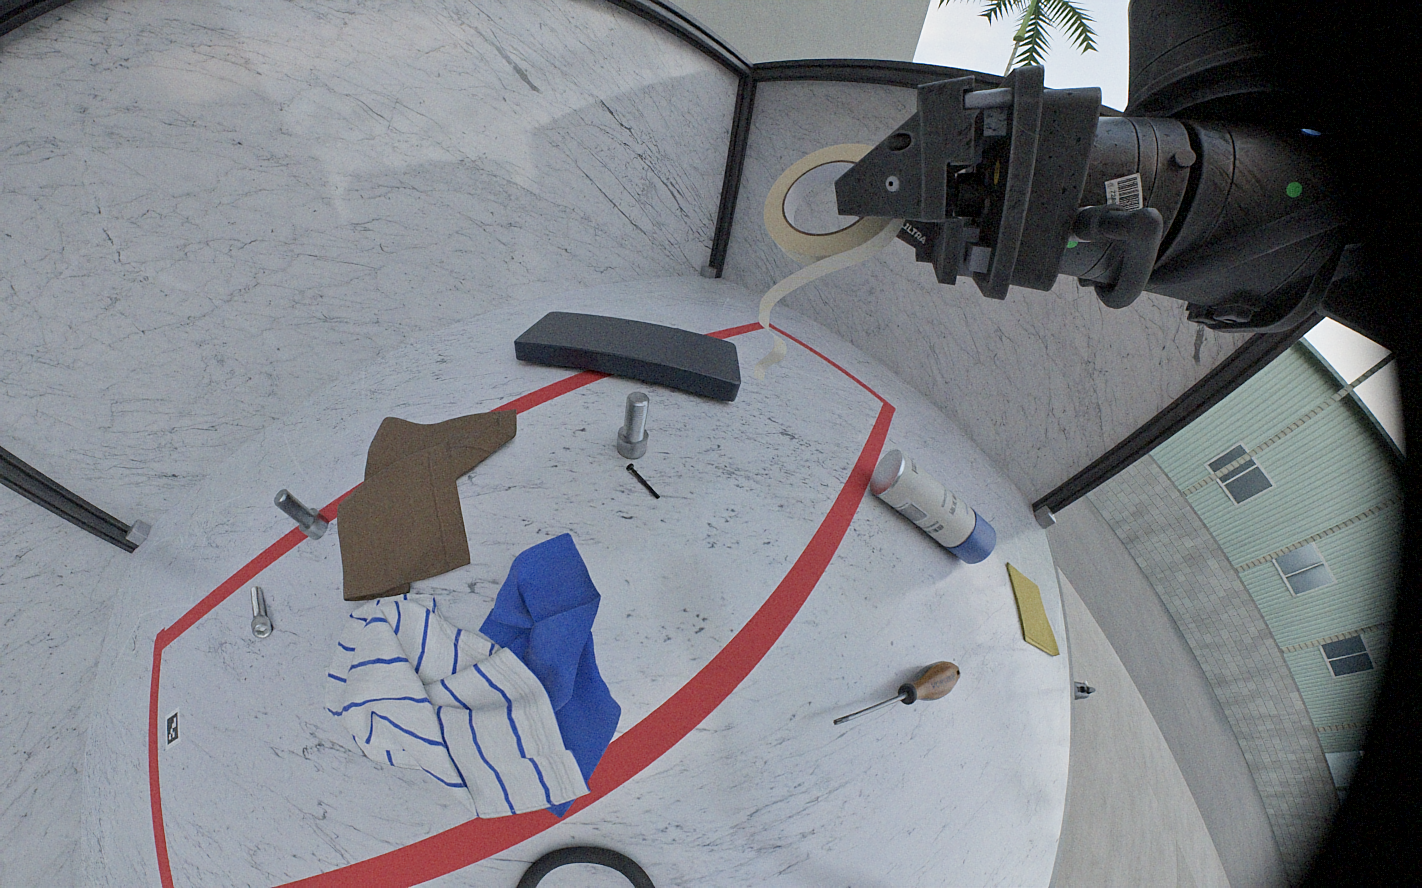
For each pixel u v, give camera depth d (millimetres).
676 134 366
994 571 179
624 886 81
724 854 90
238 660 134
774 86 232
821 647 173
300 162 130
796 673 164
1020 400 224
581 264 570
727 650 180
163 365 140
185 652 115
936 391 414
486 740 128
